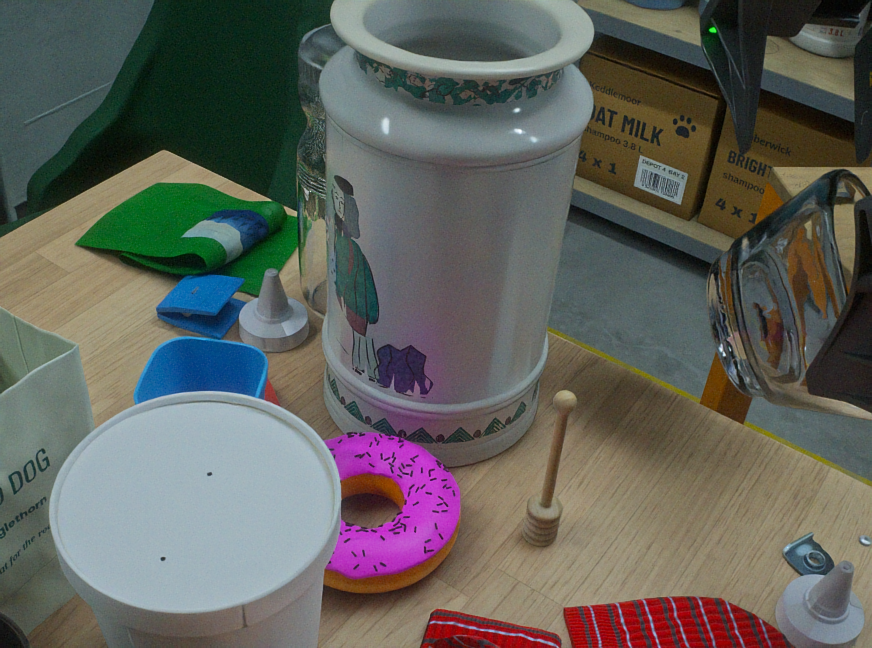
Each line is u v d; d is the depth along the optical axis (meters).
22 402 0.455
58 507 0.413
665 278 2.267
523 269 0.550
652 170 2.254
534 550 0.585
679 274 2.282
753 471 0.642
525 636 0.527
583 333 2.101
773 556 0.590
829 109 1.886
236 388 0.571
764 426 1.922
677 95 2.124
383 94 0.502
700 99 2.097
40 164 2.110
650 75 2.139
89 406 0.493
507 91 0.490
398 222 0.522
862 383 0.473
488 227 0.520
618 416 0.674
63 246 0.779
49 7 1.954
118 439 0.444
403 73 0.487
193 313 0.700
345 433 0.643
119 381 0.669
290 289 0.755
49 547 0.512
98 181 1.527
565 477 0.630
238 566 0.400
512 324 0.574
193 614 0.376
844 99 1.858
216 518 0.417
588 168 2.353
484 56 0.596
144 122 1.460
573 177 0.551
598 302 2.184
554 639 0.526
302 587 0.402
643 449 0.652
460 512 0.575
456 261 0.531
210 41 1.335
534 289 0.569
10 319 0.486
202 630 0.384
